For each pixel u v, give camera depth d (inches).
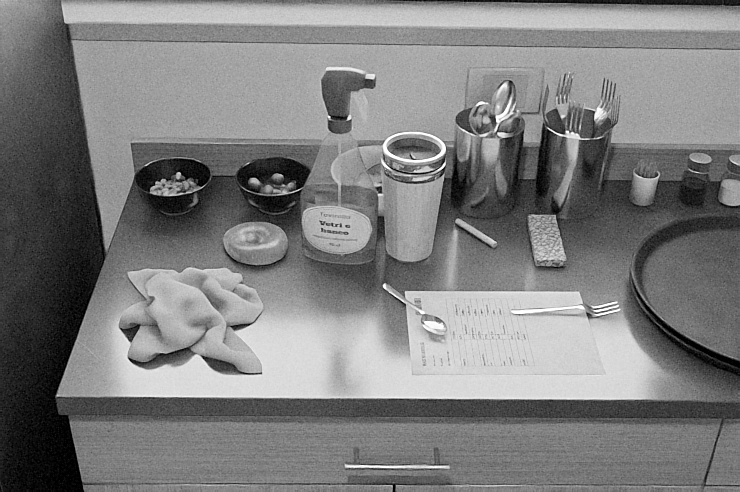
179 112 60.59
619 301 52.43
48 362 53.14
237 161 61.69
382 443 48.29
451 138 61.87
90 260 61.57
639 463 49.34
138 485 49.73
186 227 57.41
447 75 59.45
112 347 48.51
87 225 60.79
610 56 58.90
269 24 57.38
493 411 46.42
